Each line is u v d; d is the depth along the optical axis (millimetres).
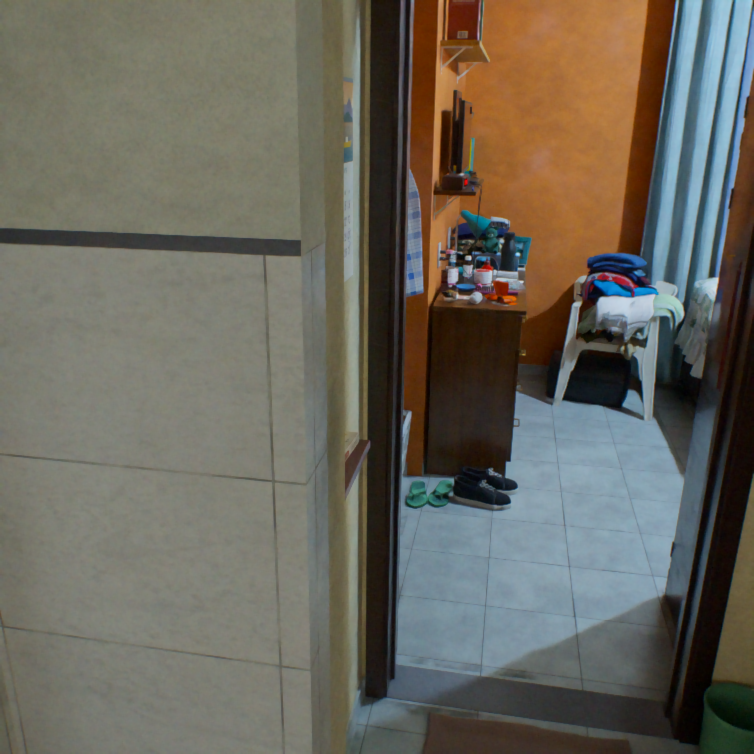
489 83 4644
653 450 4023
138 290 608
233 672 724
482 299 3551
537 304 5043
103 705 771
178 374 627
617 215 4761
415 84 3104
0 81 571
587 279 4502
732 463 1832
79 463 676
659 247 4618
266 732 742
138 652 738
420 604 2724
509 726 2167
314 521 679
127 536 693
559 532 3211
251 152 554
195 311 605
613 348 4424
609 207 4754
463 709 2242
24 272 622
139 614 722
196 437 644
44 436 673
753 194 2092
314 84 576
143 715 766
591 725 2186
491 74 4625
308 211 585
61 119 572
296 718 729
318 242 622
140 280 605
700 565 1999
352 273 1691
